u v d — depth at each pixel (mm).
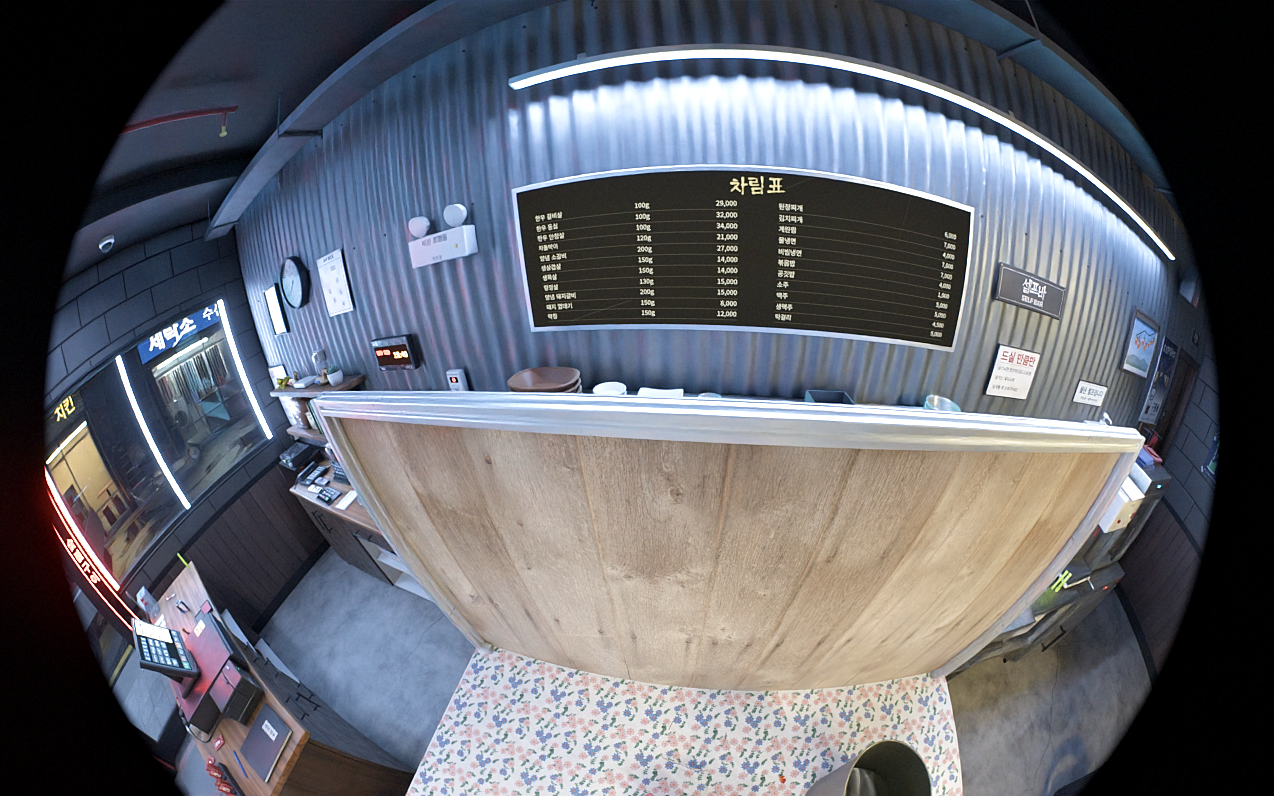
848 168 652
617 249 857
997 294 650
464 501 498
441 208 926
